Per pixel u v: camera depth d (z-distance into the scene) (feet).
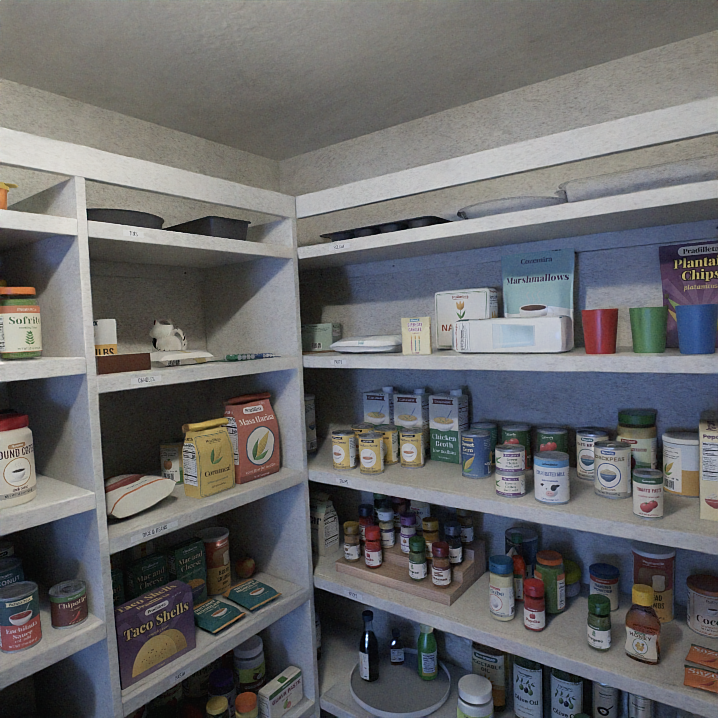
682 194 2.991
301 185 6.239
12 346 3.104
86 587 3.473
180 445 4.550
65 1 3.136
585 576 4.566
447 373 5.249
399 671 5.271
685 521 3.254
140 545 4.570
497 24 3.613
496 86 4.591
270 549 5.179
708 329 3.083
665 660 3.468
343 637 5.984
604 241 4.246
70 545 3.573
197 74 4.147
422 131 5.240
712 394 3.924
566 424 4.587
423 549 4.529
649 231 4.047
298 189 6.271
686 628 3.813
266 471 4.679
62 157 3.151
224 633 4.208
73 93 4.353
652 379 4.163
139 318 4.960
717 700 3.069
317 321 6.224
